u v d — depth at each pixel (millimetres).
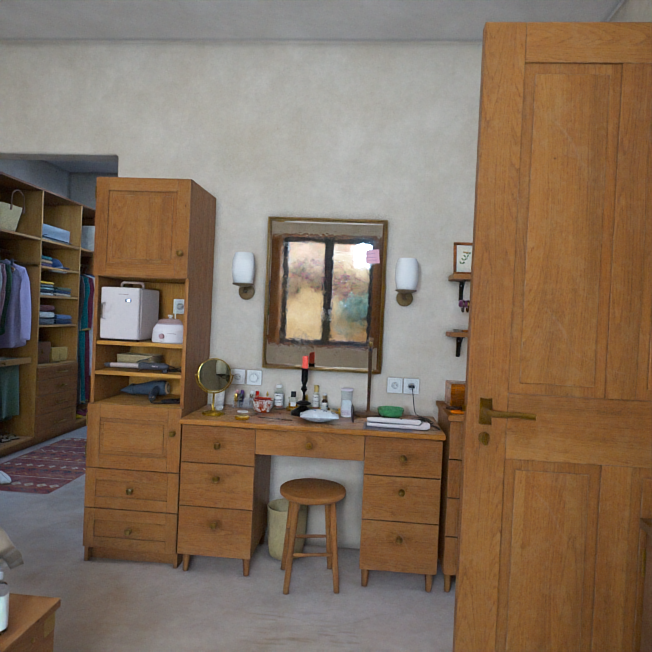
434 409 2920
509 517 1478
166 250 2602
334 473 2969
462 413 2501
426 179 2909
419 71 2906
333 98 2946
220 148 3002
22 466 4160
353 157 2941
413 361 2926
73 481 3875
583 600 1464
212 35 2938
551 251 1455
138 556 2698
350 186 2944
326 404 2897
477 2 2526
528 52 1453
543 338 1460
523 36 1453
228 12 2705
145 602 2321
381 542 2493
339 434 2504
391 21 2720
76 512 3296
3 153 3124
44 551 2757
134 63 3038
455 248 2824
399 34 2840
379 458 2490
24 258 4720
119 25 2877
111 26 2891
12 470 4051
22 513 3242
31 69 3089
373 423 2555
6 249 4733
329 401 2967
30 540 2878
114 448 2635
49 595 2342
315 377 2972
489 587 1477
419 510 2477
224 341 3013
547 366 1460
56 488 3702
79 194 6091
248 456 2541
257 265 2992
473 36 2827
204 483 2560
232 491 2550
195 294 2724
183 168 3021
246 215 2994
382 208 2931
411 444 2477
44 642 1457
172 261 2604
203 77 3006
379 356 2909
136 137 3042
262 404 2772
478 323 1472
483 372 1472
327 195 2955
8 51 3100
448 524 2481
